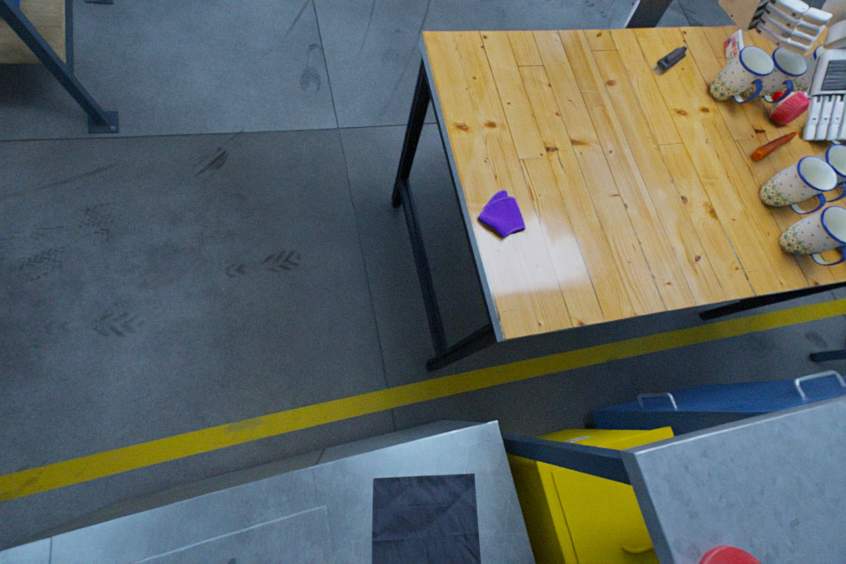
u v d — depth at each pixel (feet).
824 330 5.957
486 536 2.829
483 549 2.801
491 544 2.819
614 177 2.947
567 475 3.195
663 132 3.171
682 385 5.293
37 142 4.831
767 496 1.891
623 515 3.177
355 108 5.784
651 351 5.371
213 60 5.612
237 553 2.520
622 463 1.986
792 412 2.061
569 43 3.306
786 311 5.950
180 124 5.221
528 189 2.783
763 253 2.953
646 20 3.639
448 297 5.112
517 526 2.884
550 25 7.029
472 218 2.631
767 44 3.718
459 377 4.808
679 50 3.297
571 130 3.020
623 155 3.029
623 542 3.115
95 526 2.487
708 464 1.890
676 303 2.694
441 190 5.603
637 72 3.334
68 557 2.425
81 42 5.341
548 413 4.864
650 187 2.974
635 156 3.045
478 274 2.719
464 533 2.805
